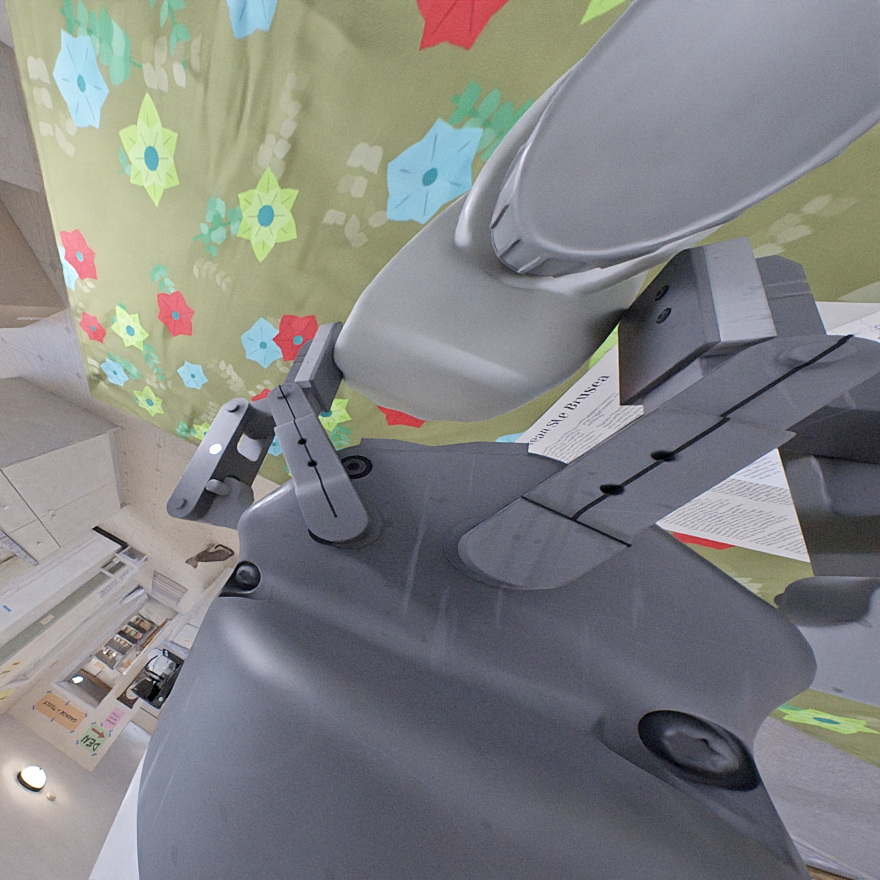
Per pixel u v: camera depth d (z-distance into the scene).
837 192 0.129
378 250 0.209
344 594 0.051
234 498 0.082
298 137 0.187
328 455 0.061
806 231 0.138
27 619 2.731
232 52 0.175
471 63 0.145
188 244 0.262
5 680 3.032
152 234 0.270
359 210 0.199
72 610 3.226
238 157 0.207
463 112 0.155
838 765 1.135
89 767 3.785
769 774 1.353
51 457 1.408
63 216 0.296
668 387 0.053
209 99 0.193
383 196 0.189
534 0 0.128
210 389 0.374
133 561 3.393
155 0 0.174
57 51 0.209
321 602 0.051
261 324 0.285
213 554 2.241
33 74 0.224
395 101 0.162
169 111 0.205
